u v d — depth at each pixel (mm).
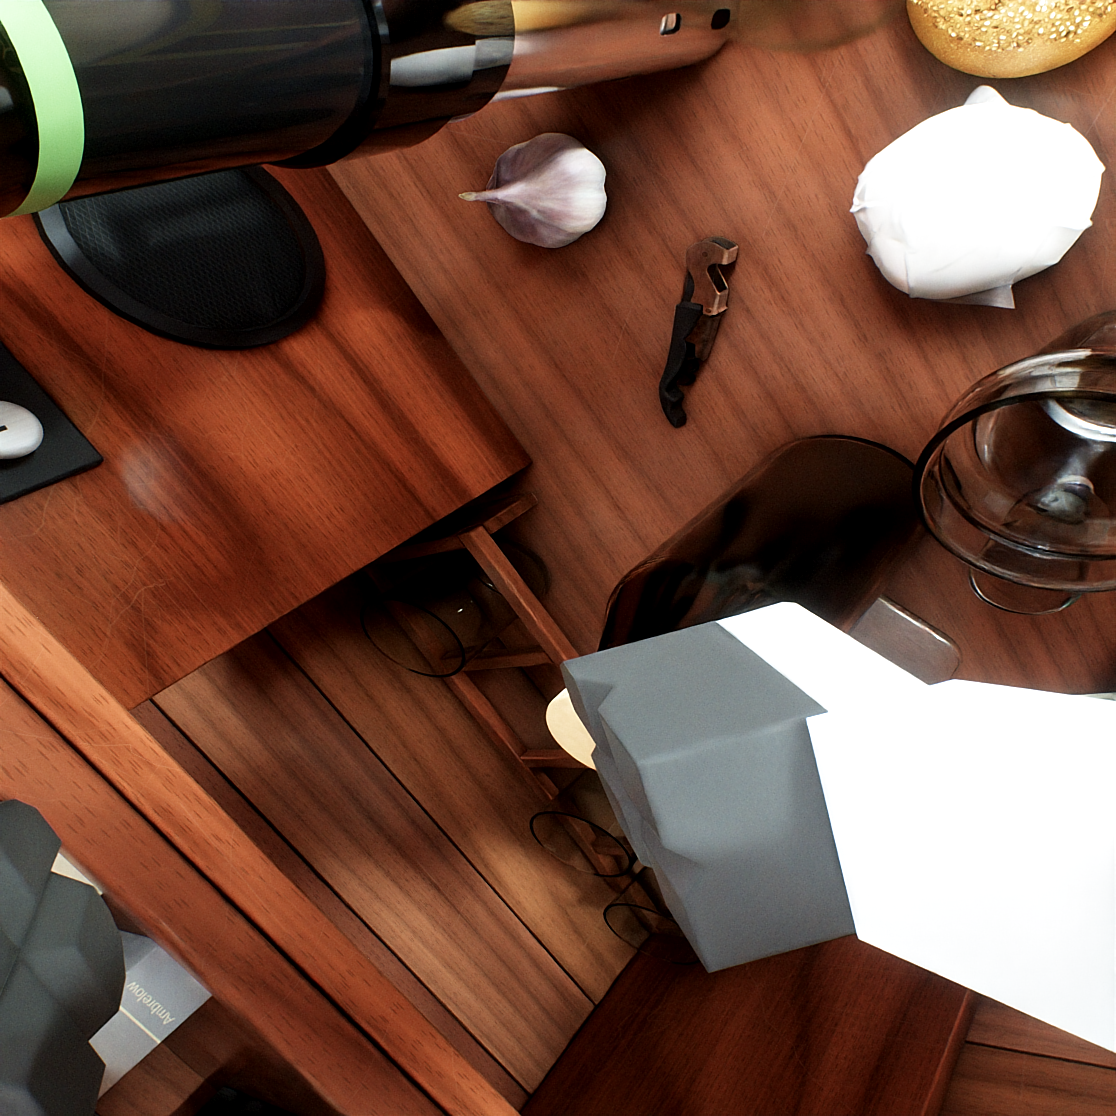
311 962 321
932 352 446
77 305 425
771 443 516
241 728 585
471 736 704
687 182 449
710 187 446
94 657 401
